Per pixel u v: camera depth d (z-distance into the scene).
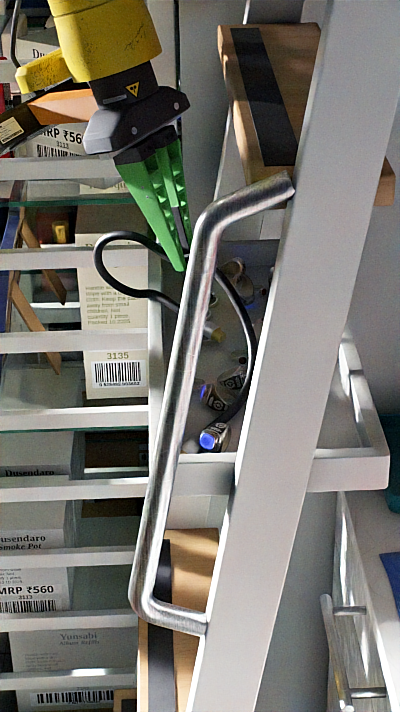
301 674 1.532
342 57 0.675
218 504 1.394
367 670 1.184
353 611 1.175
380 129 0.696
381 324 1.285
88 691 1.775
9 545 1.466
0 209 4.086
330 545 1.431
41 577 1.493
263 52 0.973
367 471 0.842
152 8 1.118
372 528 1.150
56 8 0.906
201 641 0.902
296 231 0.726
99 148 0.926
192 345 0.764
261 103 0.855
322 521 1.412
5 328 1.405
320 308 0.753
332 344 0.766
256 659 0.897
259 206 0.719
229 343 1.027
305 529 1.417
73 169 1.199
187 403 0.788
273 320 0.755
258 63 0.945
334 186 0.713
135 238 1.018
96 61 0.906
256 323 1.013
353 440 0.892
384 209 1.219
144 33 0.912
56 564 1.445
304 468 0.813
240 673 0.903
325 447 0.885
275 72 0.926
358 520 1.161
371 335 1.291
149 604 0.871
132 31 0.904
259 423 0.793
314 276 0.741
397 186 1.208
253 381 0.791
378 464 0.839
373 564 1.103
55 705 1.785
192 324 0.756
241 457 0.808
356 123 0.694
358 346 1.297
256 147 0.778
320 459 0.835
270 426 0.795
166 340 1.033
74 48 0.910
